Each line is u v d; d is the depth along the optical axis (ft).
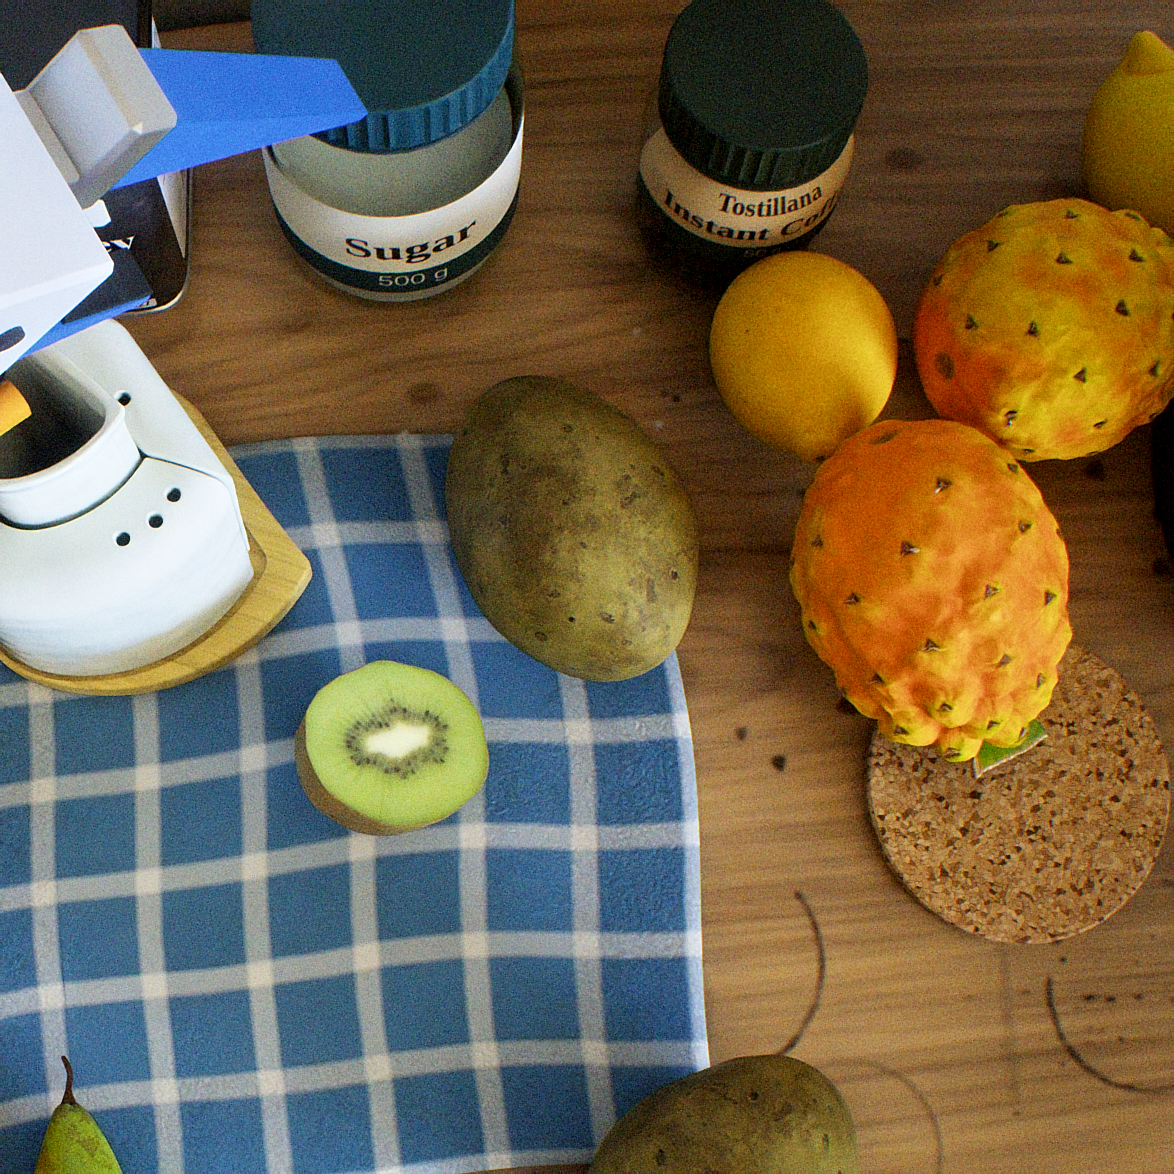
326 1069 1.800
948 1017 1.698
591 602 1.627
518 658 1.832
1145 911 1.675
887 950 1.720
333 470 1.897
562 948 1.777
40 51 1.636
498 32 1.518
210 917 1.847
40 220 0.964
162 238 1.830
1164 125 1.597
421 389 1.902
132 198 1.720
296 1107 1.797
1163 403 1.601
